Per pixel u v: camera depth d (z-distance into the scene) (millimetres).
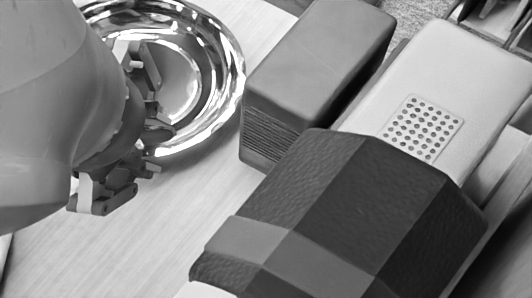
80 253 741
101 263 739
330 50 618
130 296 730
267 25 818
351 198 198
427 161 578
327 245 194
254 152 708
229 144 777
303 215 197
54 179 448
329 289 191
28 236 745
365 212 197
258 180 767
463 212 204
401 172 201
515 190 707
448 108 593
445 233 202
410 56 605
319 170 204
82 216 752
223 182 765
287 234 194
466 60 605
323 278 191
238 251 199
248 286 191
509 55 608
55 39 436
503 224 901
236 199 761
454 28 613
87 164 613
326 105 605
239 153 731
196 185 764
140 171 712
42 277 733
